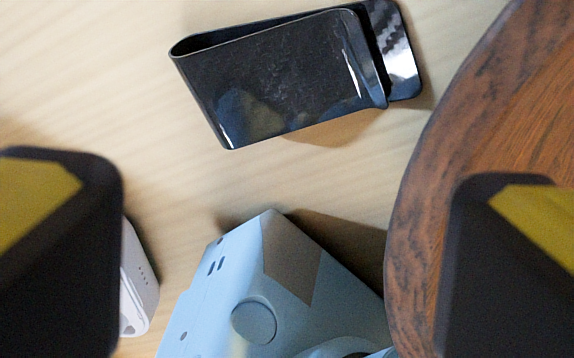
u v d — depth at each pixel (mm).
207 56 165
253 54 166
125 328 242
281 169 207
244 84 171
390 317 123
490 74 83
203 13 171
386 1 159
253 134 181
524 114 109
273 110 177
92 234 50
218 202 222
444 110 88
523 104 101
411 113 183
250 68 168
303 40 166
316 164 203
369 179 204
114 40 182
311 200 214
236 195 218
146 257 243
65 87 196
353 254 230
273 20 168
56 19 180
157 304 251
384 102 175
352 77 174
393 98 179
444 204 100
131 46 182
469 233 59
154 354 305
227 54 165
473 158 93
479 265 57
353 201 212
